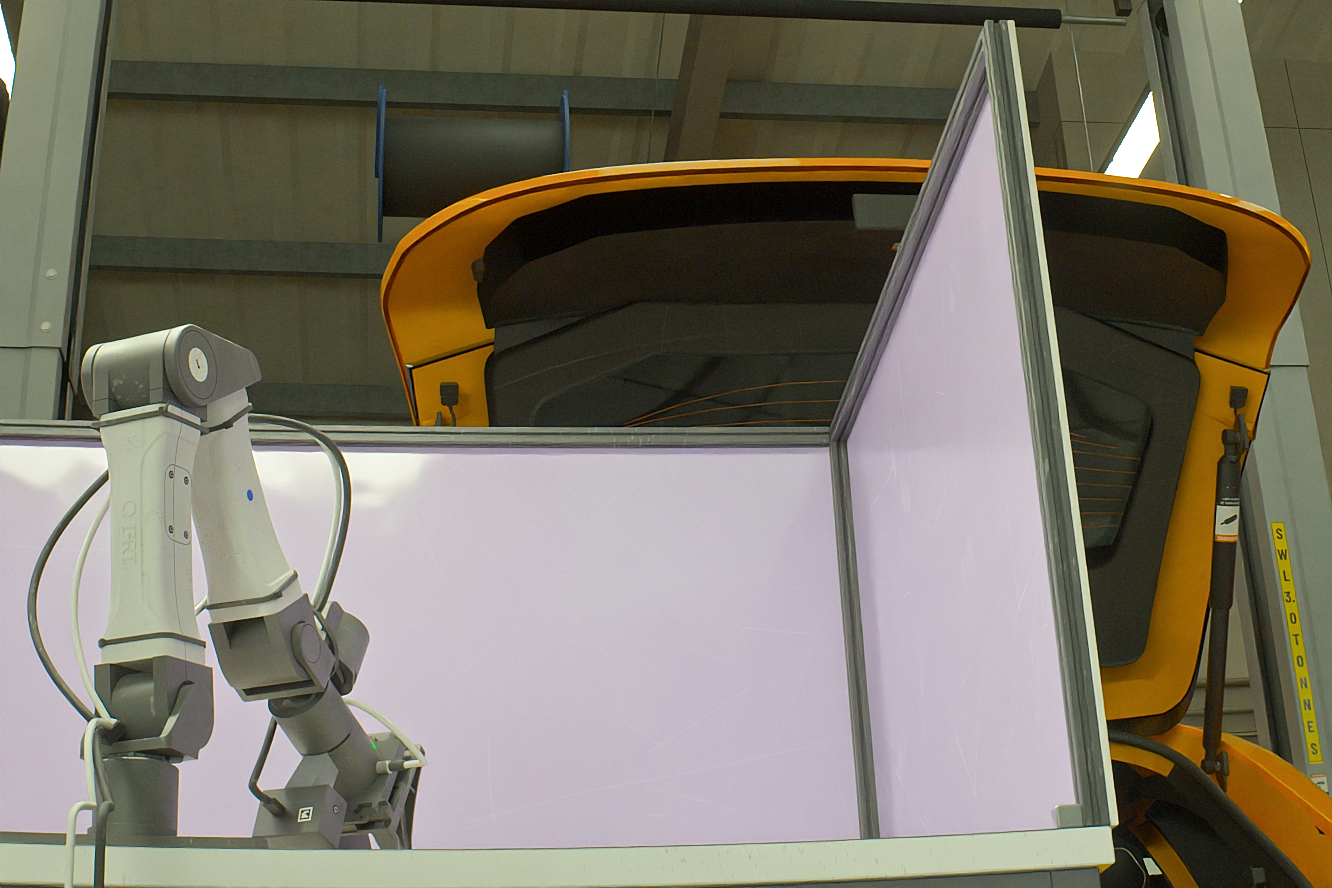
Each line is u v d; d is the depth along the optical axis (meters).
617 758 2.400
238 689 1.701
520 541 2.517
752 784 2.411
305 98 9.734
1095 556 3.444
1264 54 10.530
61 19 5.379
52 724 2.294
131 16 9.419
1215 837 3.483
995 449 1.910
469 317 3.147
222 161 10.332
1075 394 9.770
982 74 1.948
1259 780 3.176
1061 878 1.521
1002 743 1.857
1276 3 10.236
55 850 1.392
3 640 2.333
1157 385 3.311
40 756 2.272
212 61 9.729
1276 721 5.315
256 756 2.323
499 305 3.066
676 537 2.555
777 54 10.132
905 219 2.991
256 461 2.508
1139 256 3.117
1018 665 1.812
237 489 1.670
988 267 1.952
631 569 2.524
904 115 10.335
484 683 2.418
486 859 1.448
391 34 9.747
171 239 10.775
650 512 2.566
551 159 8.416
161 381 1.587
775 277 3.156
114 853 1.399
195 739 1.493
